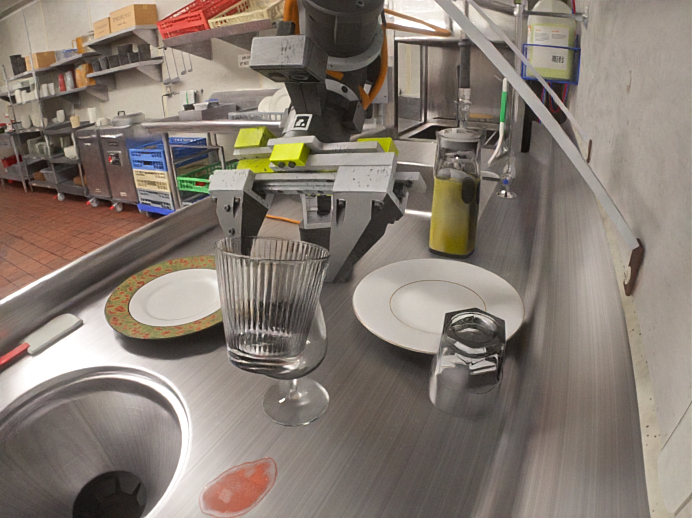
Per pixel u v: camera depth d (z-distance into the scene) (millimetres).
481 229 916
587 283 358
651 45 282
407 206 1578
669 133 233
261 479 374
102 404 523
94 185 3835
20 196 4785
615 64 460
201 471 381
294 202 1126
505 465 357
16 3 3966
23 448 434
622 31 409
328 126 316
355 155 290
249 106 3125
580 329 306
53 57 3981
